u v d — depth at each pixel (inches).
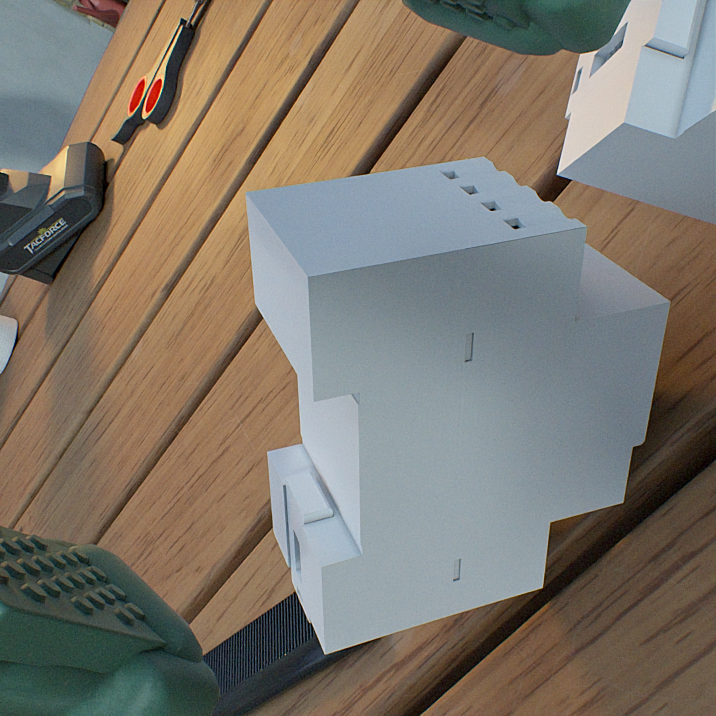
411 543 6.66
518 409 6.37
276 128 15.53
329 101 13.89
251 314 13.90
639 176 5.68
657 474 7.25
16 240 22.70
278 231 5.81
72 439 19.22
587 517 7.55
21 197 22.31
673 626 6.64
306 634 10.05
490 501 6.73
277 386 12.49
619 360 6.48
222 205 16.31
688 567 6.68
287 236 5.74
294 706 9.98
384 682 8.92
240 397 13.30
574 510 7.11
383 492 6.31
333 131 13.47
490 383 6.16
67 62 44.13
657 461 7.19
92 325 20.15
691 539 6.72
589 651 7.14
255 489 12.11
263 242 6.17
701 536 6.67
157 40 22.82
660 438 7.19
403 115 12.16
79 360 20.12
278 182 14.51
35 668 3.97
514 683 7.64
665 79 5.16
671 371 7.30
